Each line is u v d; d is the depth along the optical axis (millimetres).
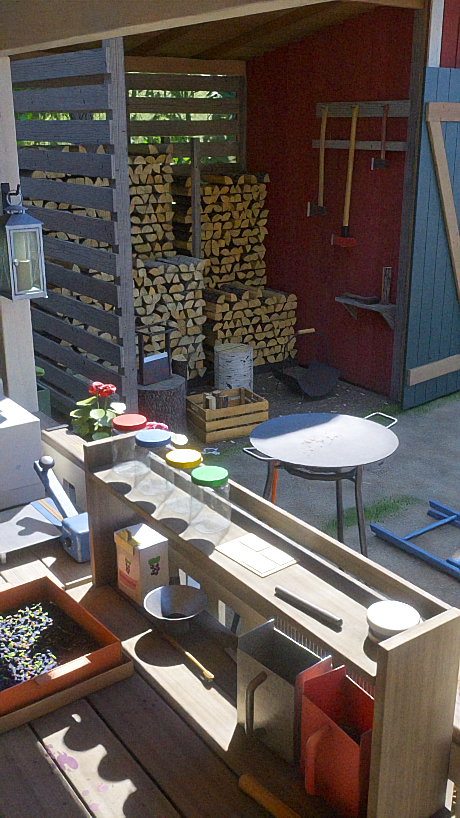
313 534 1360
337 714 1310
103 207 3921
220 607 1736
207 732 1392
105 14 1599
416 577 3304
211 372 5761
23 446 2156
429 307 5061
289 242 5976
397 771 1137
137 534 1768
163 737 1381
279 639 1411
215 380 5406
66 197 4230
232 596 1654
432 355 5210
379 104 5004
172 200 5586
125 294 4005
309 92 5511
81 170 4035
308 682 1254
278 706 1312
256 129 6036
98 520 1778
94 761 1329
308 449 2645
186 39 5505
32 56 5111
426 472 4290
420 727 1141
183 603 1696
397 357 5292
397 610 1162
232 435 4724
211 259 5904
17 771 1309
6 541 1953
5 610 1692
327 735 1214
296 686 1272
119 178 3827
